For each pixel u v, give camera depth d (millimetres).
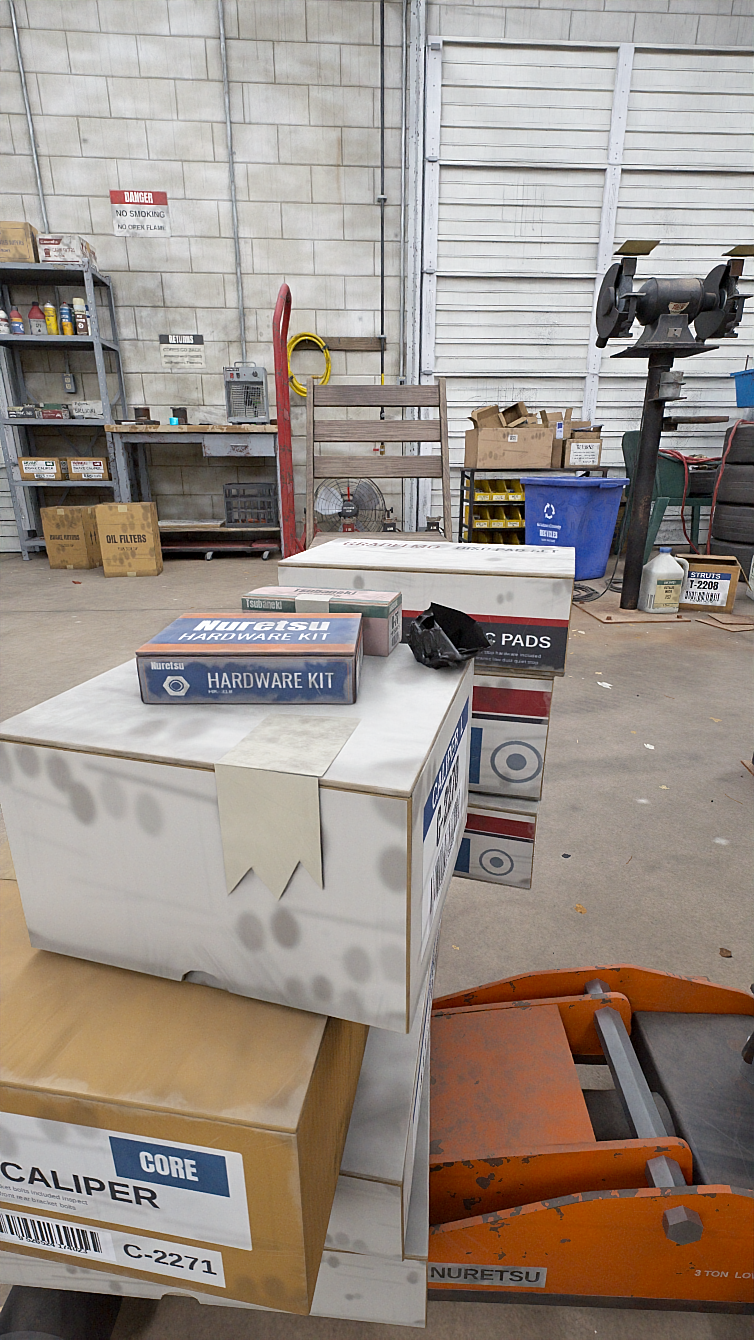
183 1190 286
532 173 4122
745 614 2795
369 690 353
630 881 1044
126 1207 298
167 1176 285
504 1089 557
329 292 4270
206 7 3756
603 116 4051
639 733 1599
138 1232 302
